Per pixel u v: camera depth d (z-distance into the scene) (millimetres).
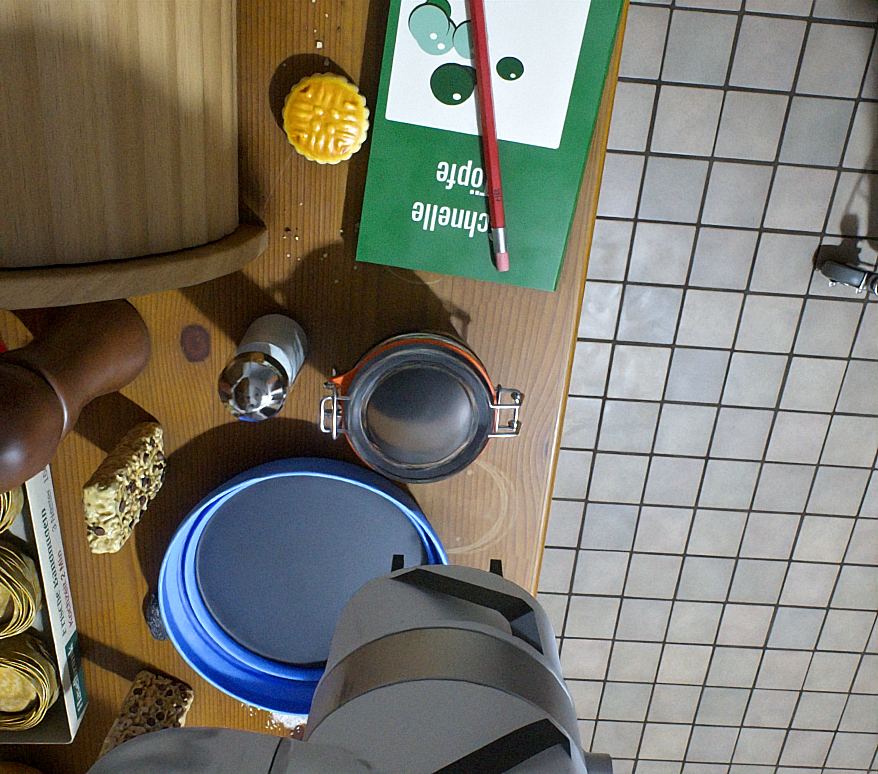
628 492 1462
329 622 512
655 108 1213
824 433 1424
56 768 561
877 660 1618
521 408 464
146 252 321
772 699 1651
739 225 1281
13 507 449
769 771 1726
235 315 440
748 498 1471
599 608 1558
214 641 510
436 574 250
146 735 168
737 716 1667
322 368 452
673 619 1571
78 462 472
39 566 486
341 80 380
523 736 174
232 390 364
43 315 438
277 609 507
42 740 510
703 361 1368
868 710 1667
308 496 478
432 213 405
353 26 386
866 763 1723
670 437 1421
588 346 1354
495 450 474
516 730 175
